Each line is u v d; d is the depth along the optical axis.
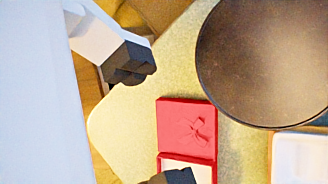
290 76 0.196
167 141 0.382
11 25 0.057
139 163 0.434
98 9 0.098
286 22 0.189
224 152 0.369
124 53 0.102
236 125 0.352
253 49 0.202
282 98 0.203
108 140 0.448
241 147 0.357
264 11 0.193
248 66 0.207
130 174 0.447
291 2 0.184
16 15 0.059
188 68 0.359
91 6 0.095
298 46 0.189
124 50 0.102
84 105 0.709
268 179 0.315
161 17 0.634
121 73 0.107
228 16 0.204
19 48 0.055
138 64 0.104
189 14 0.341
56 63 0.061
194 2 0.335
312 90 0.193
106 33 0.100
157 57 0.374
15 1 0.061
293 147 0.308
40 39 0.061
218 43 0.212
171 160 0.384
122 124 0.428
